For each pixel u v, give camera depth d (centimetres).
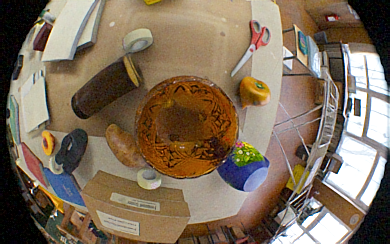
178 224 20.6
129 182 24.3
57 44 8.4
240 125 29.0
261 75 27.2
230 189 35.0
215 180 32.0
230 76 25.2
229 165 20.5
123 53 18.3
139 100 21.7
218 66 23.9
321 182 150.6
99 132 20.7
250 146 22.2
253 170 17.8
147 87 21.5
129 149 18.9
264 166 18.4
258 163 18.5
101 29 14.7
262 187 167.2
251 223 216.5
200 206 34.0
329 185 128.6
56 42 8.0
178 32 19.9
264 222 215.6
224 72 24.6
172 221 19.8
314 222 120.9
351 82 74.7
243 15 21.5
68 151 14.3
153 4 16.3
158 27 18.6
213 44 22.3
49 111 14.1
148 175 24.7
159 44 19.8
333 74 138.7
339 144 125.2
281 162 163.2
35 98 9.3
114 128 18.8
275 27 24.5
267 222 223.1
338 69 116.9
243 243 155.9
